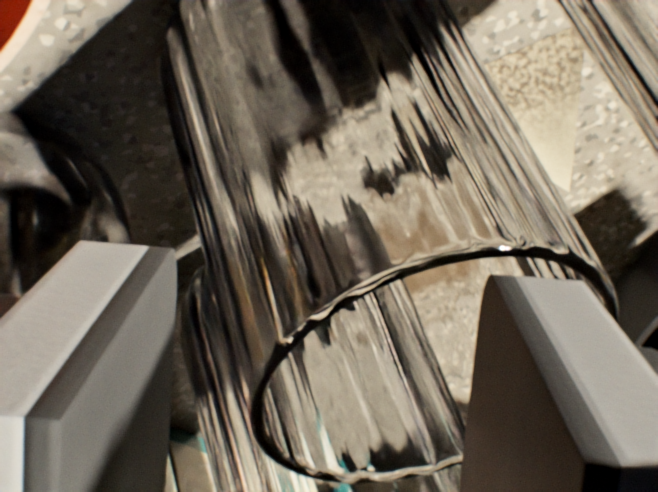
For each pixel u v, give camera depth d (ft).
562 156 0.899
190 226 0.978
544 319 0.237
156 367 0.263
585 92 0.991
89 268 0.248
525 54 0.929
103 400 0.200
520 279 0.269
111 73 0.834
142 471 0.254
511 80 0.927
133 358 0.229
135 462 0.243
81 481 0.186
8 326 0.206
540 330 0.229
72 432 0.176
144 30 0.814
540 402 0.202
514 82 0.927
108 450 0.209
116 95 0.851
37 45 0.799
